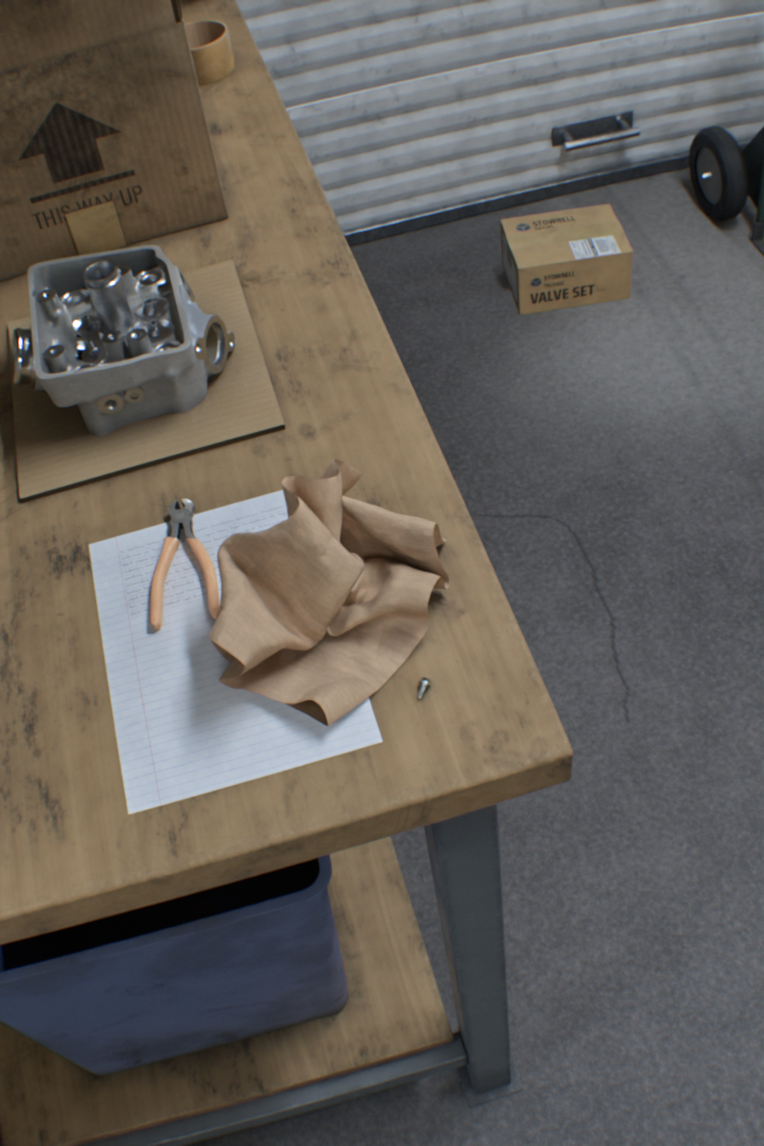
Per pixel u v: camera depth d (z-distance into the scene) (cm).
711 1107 137.0
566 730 175.1
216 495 88.8
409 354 234.5
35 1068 132.0
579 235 234.7
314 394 95.0
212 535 86.2
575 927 155.0
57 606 83.5
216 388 96.0
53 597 84.1
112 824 71.5
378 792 71.0
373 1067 130.4
